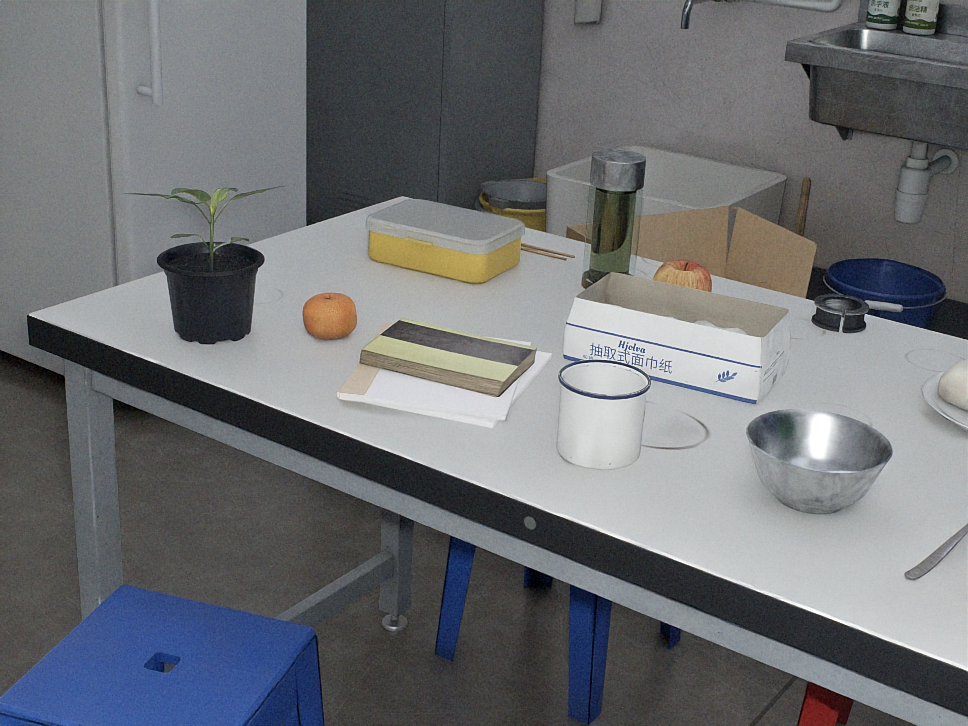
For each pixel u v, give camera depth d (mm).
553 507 1259
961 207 3529
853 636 1106
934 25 3376
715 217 3357
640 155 1752
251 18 3034
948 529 1257
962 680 1061
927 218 3588
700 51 3824
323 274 1809
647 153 3959
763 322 1577
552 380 1526
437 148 3864
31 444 2949
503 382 1442
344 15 3921
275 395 1453
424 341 1523
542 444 1377
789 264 3200
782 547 1212
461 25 3753
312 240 1938
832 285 3418
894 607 1131
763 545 1214
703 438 1408
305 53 3203
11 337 3269
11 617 2355
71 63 2863
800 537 1230
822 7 3535
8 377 3259
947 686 1070
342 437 1382
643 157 1744
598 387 1383
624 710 2201
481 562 2595
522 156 4172
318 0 3960
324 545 2624
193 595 2444
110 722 1404
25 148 3032
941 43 3328
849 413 1483
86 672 1478
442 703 2195
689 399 1496
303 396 1455
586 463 1329
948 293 3613
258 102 3119
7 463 2865
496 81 3957
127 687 1458
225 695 1453
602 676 2167
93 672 1479
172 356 1535
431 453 1347
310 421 1404
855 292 3335
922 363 1625
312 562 2565
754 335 1589
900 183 3341
